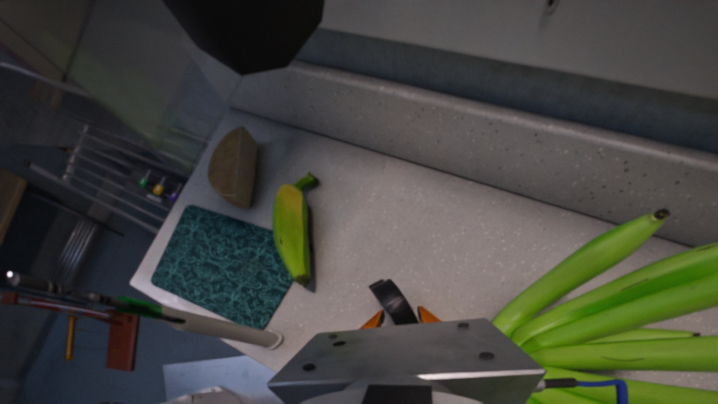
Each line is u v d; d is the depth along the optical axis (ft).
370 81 0.718
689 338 0.433
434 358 0.295
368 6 0.559
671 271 0.429
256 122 1.091
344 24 0.614
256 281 1.096
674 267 0.425
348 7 0.578
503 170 0.765
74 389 6.093
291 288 1.064
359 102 0.785
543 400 0.596
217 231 1.147
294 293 1.060
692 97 0.474
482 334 0.343
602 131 0.575
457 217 0.878
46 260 5.369
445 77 0.639
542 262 0.811
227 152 1.018
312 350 0.384
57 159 4.568
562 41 0.469
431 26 0.539
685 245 0.714
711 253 0.386
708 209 0.602
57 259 5.482
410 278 0.927
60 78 0.480
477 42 0.528
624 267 0.753
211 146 1.160
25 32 0.429
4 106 1.689
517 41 0.498
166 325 5.223
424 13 0.525
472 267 0.868
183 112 1.425
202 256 1.174
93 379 5.893
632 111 0.532
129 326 5.342
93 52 1.296
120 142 2.169
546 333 0.647
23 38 0.431
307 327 1.048
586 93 0.540
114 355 5.492
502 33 0.497
